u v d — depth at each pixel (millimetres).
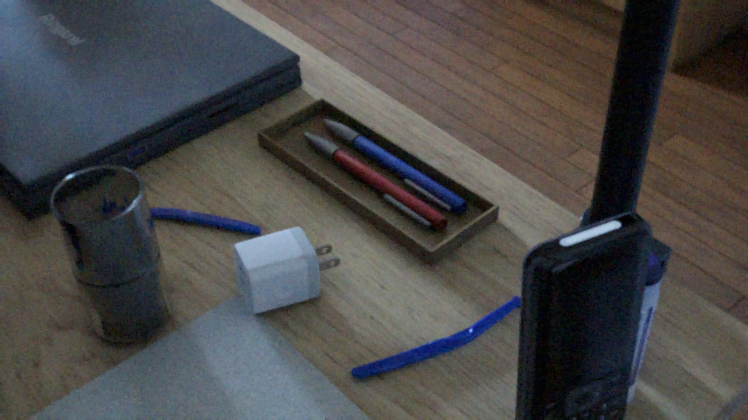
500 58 2135
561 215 577
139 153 622
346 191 583
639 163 484
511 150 1868
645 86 450
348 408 467
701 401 467
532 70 2090
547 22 2250
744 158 1824
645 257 380
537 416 410
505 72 2087
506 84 2050
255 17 780
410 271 544
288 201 596
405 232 552
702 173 1793
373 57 2154
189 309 527
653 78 448
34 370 496
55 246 570
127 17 729
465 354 495
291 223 580
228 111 657
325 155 622
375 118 663
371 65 2127
